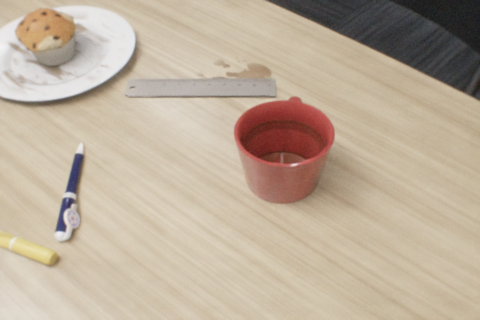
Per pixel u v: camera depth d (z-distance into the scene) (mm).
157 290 542
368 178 619
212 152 647
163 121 678
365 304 527
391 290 535
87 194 615
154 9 816
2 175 633
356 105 687
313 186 589
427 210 591
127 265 560
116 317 525
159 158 643
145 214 597
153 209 601
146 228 586
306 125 592
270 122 597
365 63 733
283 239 574
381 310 522
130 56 728
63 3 835
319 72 724
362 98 694
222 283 545
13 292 541
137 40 773
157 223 590
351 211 593
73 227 578
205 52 753
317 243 570
